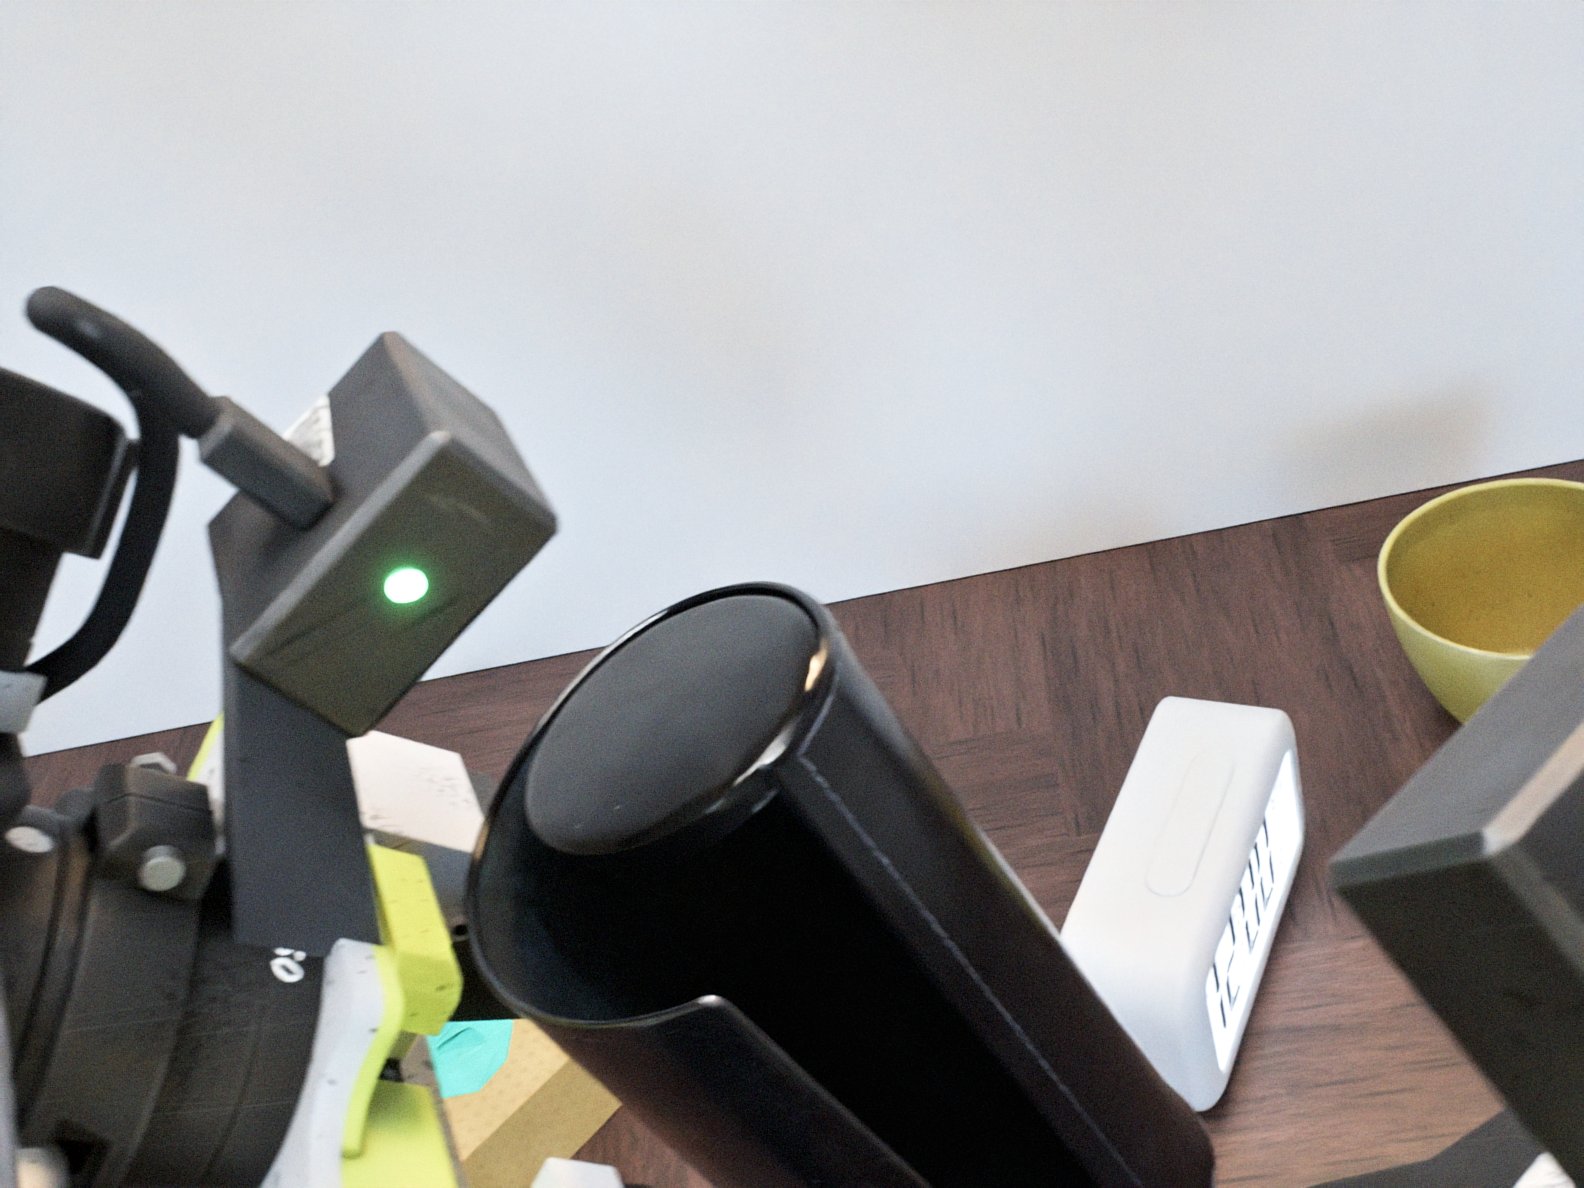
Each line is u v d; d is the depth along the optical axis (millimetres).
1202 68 680
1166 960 549
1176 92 687
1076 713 748
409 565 234
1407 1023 596
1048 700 759
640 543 828
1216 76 682
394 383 246
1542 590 696
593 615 855
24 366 775
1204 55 677
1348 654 734
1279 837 631
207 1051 255
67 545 252
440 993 272
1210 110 691
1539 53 674
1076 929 565
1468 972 144
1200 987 549
